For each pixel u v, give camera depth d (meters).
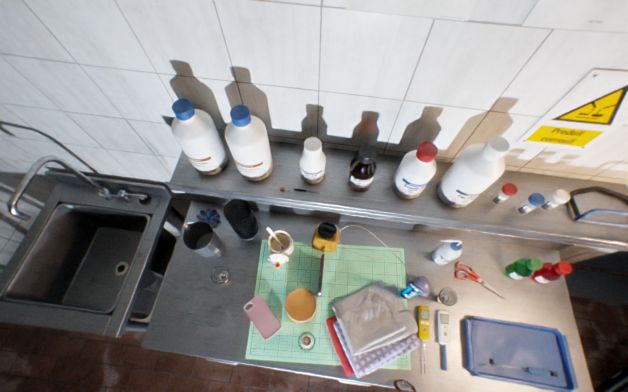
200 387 1.803
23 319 1.133
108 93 0.823
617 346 1.927
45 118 0.982
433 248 1.265
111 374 1.830
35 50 0.721
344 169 0.870
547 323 1.141
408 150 0.864
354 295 1.159
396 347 1.073
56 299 1.392
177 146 1.024
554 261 1.245
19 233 2.044
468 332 1.097
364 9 0.518
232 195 0.833
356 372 1.034
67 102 0.887
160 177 1.269
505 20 0.505
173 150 1.051
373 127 0.797
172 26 0.606
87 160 1.220
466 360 1.083
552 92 0.619
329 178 0.857
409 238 1.283
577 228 0.798
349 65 0.631
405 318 1.128
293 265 1.226
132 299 1.172
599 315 2.004
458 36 0.540
